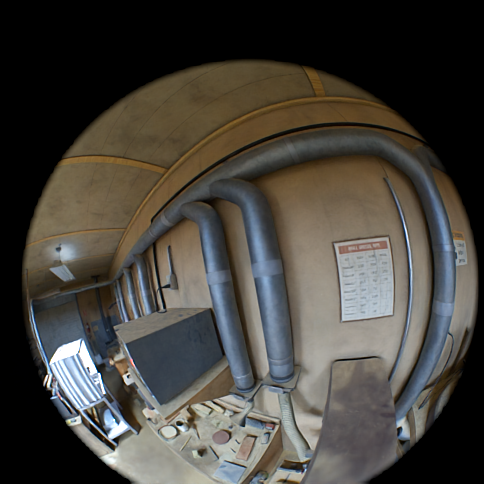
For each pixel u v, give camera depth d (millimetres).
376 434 88
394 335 330
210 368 642
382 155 166
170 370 445
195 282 765
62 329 1320
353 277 397
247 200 391
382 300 350
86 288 1466
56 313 1182
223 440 553
